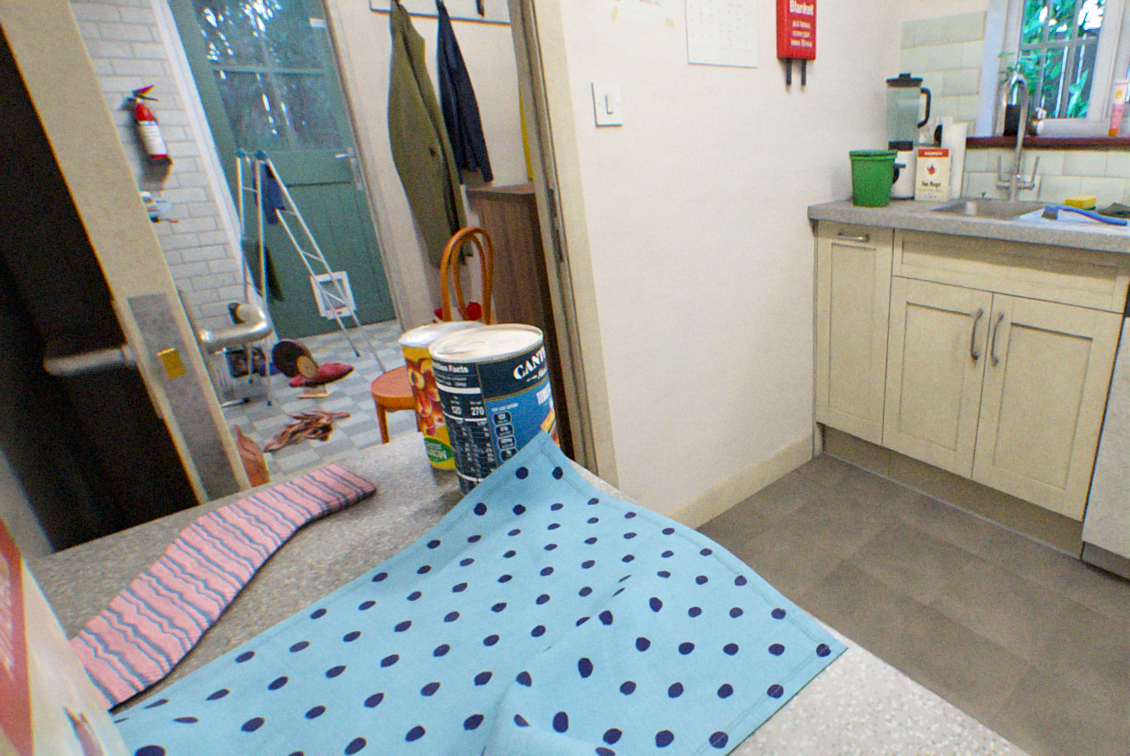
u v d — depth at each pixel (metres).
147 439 1.130
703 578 0.429
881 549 2.163
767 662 0.361
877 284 2.275
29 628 0.184
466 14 2.719
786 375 2.503
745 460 2.439
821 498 2.464
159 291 0.527
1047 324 1.887
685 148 1.873
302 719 0.332
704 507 2.303
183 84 3.752
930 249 2.096
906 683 0.348
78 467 0.886
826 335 2.516
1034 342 1.938
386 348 4.270
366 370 3.884
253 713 0.335
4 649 0.154
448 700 0.341
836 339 2.495
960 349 2.123
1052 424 1.972
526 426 0.495
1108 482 1.875
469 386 0.466
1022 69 2.313
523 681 0.305
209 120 3.880
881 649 1.754
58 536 0.641
